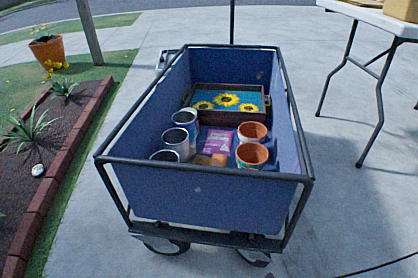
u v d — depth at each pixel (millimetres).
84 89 1842
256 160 784
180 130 739
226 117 987
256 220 586
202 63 1196
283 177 439
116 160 485
